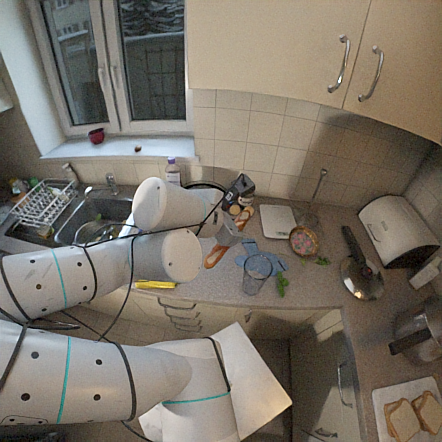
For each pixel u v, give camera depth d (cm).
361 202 101.0
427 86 31.4
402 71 31.0
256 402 46.9
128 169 99.7
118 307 98.2
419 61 28.1
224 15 29.9
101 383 14.5
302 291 65.7
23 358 10.7
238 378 52.7
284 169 92.8
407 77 31.6
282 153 86.9
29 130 80.6
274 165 91.9
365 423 32.4
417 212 80.1
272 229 85.3
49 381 11.2
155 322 109.4
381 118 40.9
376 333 52.2
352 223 93.9
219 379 24.1
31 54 64.5
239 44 34.4
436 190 67.5
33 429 61.0
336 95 39.6
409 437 25.5
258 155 89.1
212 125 80.5
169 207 31.6
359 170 86.9
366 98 36.1
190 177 101.2
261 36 32.7
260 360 57.3
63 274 22.4
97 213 104.6
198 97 72.0
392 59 29.9
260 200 102.5
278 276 67.7
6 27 46.4
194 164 95.4
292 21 29.3
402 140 70.8
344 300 62.6
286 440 76.8
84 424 72.1
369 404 35.9
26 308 17.1
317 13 27.2
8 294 15.3
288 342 126.6
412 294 62.1
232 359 57.4
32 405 9.2
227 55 36.5
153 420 40.5
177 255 31.4
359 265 70.0
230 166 94.7
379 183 90.1
